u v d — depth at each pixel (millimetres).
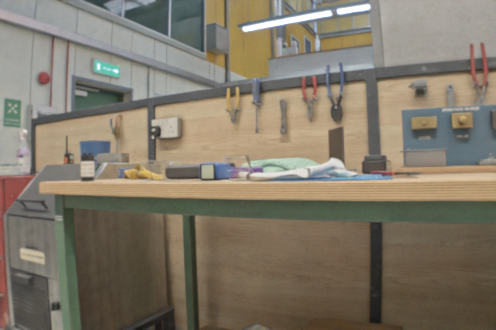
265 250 1493
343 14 10697
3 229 1447
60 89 4196
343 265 1351
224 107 1585
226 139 1579
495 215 537
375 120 1296
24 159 1971
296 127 1440
